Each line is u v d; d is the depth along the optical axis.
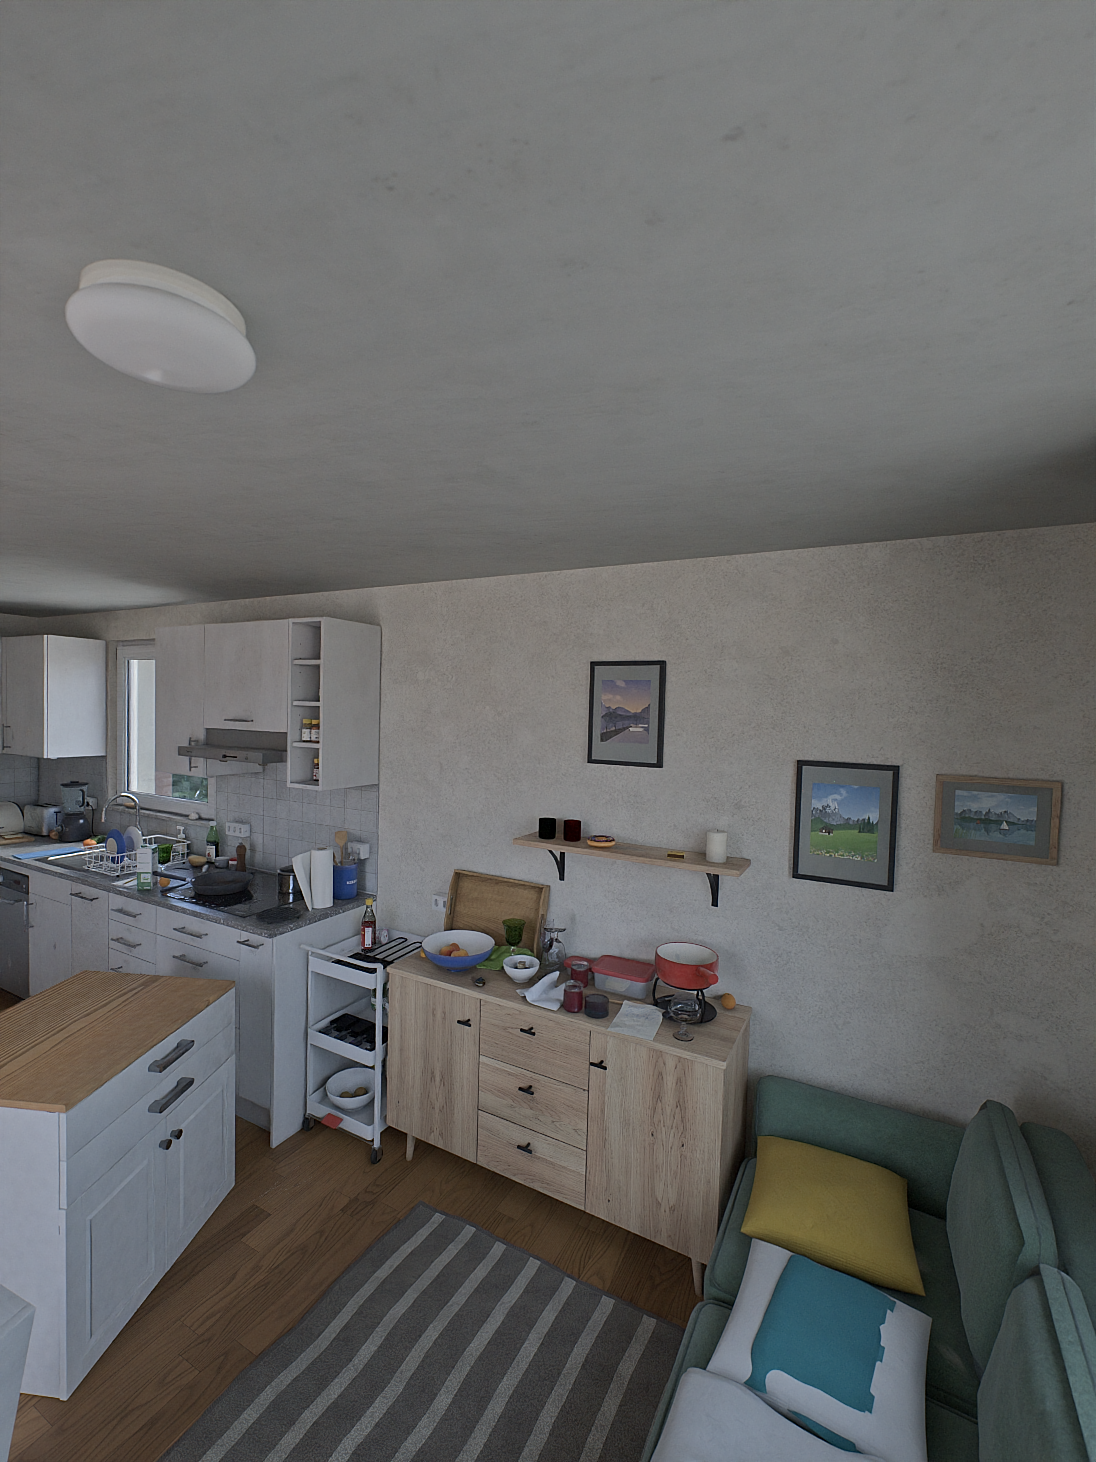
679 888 2.389
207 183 0.700
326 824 3.259
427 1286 2.017
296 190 0.706
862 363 1.021
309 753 2.964
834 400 1.143
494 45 0.546
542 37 0.539
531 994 2.255
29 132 0.643
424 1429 1.617
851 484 1.552
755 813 2.252
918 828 2.015
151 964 3.020
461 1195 2.406
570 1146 2.158
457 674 2.857
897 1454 1.164
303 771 2.938
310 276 0.848
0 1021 2.053
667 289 0.855
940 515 1.770
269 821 3.467
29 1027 2.020
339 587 3.107
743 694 2.263
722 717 2.300
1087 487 1.531
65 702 4.007
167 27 0.539
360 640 2.941
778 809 2.215
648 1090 2.021
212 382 0.977
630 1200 2.058
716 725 2.311
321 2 0.516
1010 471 1.445
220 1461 1.538
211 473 1.594
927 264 0.795
